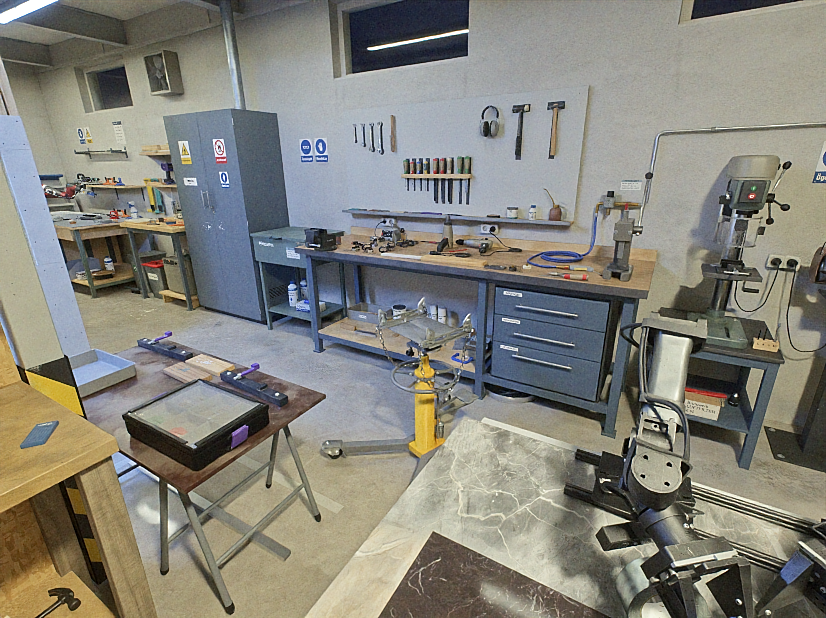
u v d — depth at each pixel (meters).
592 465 1.054
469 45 2.805
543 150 2.720
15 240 1.234
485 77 2.808
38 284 1.294
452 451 1.111
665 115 2.366
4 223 1.209
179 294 4.711
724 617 0.709
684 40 2.237
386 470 2.153
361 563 0.808
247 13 3.669
